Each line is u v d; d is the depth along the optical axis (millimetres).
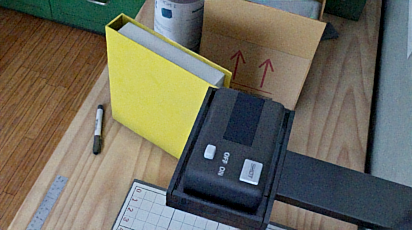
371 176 542
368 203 520
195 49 1284
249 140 506
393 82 1232
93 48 2576
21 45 2537
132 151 1141
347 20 1520
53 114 2286
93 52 2558
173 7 1151
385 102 1255
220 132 509
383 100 1282
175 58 940
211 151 482
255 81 1212
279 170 517
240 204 490
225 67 1206
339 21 1512
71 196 1053
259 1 1324
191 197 487
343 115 1276
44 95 2350
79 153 1122
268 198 498
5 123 2227
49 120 2263
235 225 498
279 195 517
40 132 2217
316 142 1212
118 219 1012
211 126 512
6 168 2085
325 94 1315
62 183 1069
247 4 1012
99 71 2481
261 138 509
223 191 481
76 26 2645
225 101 535
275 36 1070
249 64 1175
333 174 539
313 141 1213
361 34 1485
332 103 1298
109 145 1144
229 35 1115
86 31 2649
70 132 1155
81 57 2527
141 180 1096
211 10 1062
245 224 491
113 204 1052
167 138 1108
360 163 1186
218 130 510
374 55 1433
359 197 524
